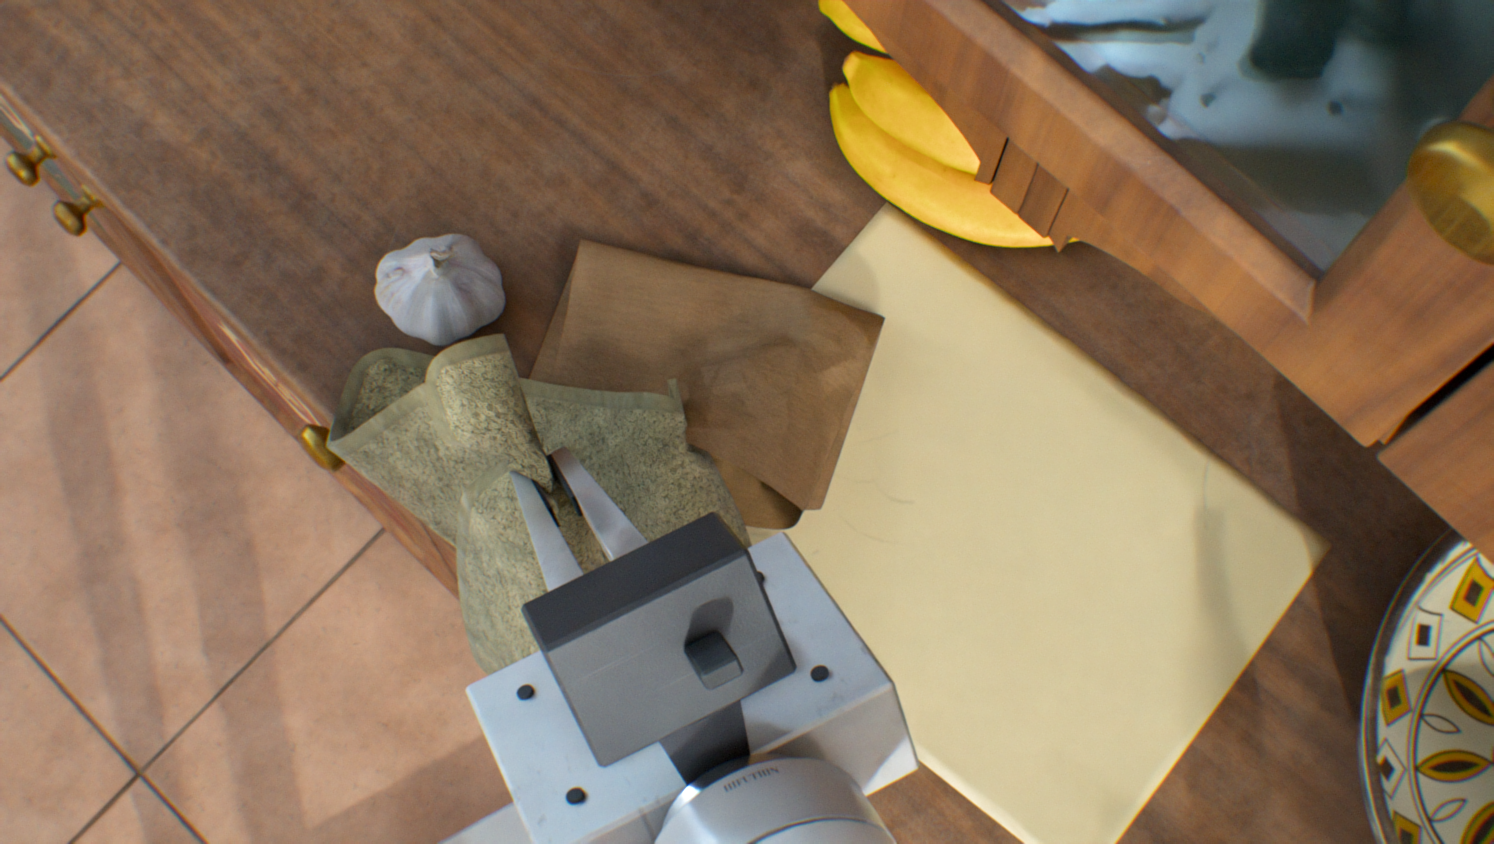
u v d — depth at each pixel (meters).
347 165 0.928
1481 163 0.321
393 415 0.816
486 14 0.955
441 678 1.730
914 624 0.864
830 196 0.928
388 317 0.904
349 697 1.722
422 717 1.718
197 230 0.917
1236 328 0.510
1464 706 0.845
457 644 1.740
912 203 0.901
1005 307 0.912
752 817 0.538
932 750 0.846
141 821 1.681
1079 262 0.920
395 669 1.731
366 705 1.720
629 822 0.571
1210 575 0.873
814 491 0.880
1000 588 0.870
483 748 1.711
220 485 1.781
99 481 1.780
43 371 1.813
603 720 0.534
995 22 0.496
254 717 1.714
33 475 1.780
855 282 0.914
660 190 0.927
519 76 0.945
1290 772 0.846
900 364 0.902
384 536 1.769
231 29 0.951
